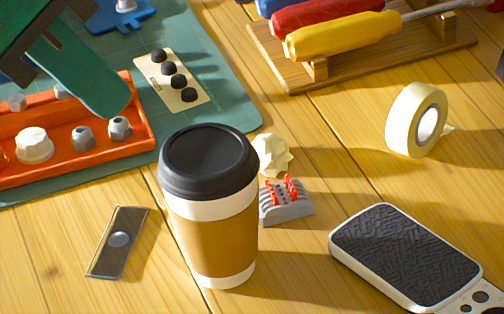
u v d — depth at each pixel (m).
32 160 0.965
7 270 0.887
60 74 0.556
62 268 0.883
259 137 0.945
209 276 0.836
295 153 0.956
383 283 0.821
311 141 0.965
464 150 0.938
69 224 0.918
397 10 1.079
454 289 0.809
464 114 0.972
